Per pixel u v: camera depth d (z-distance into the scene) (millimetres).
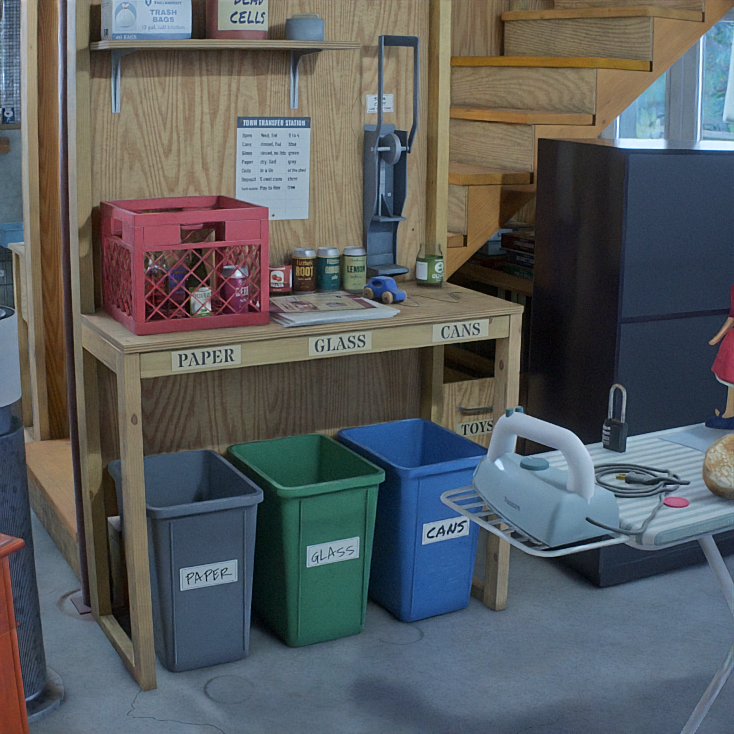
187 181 3000
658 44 3877
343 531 2979
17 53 6963
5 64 6943
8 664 1750
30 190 3864
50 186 3983
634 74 3853
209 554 2809
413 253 3372
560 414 3416
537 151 3397
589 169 3169
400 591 3154
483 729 2621
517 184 3720
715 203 3188
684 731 1983
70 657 2915
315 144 3150
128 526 2680
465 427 3810
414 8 3200
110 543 3286
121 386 2599
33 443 4036
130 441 2611
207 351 2657
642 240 3103
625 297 3120
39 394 4035
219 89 2985
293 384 3279
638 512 1596
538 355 3499
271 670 2893
